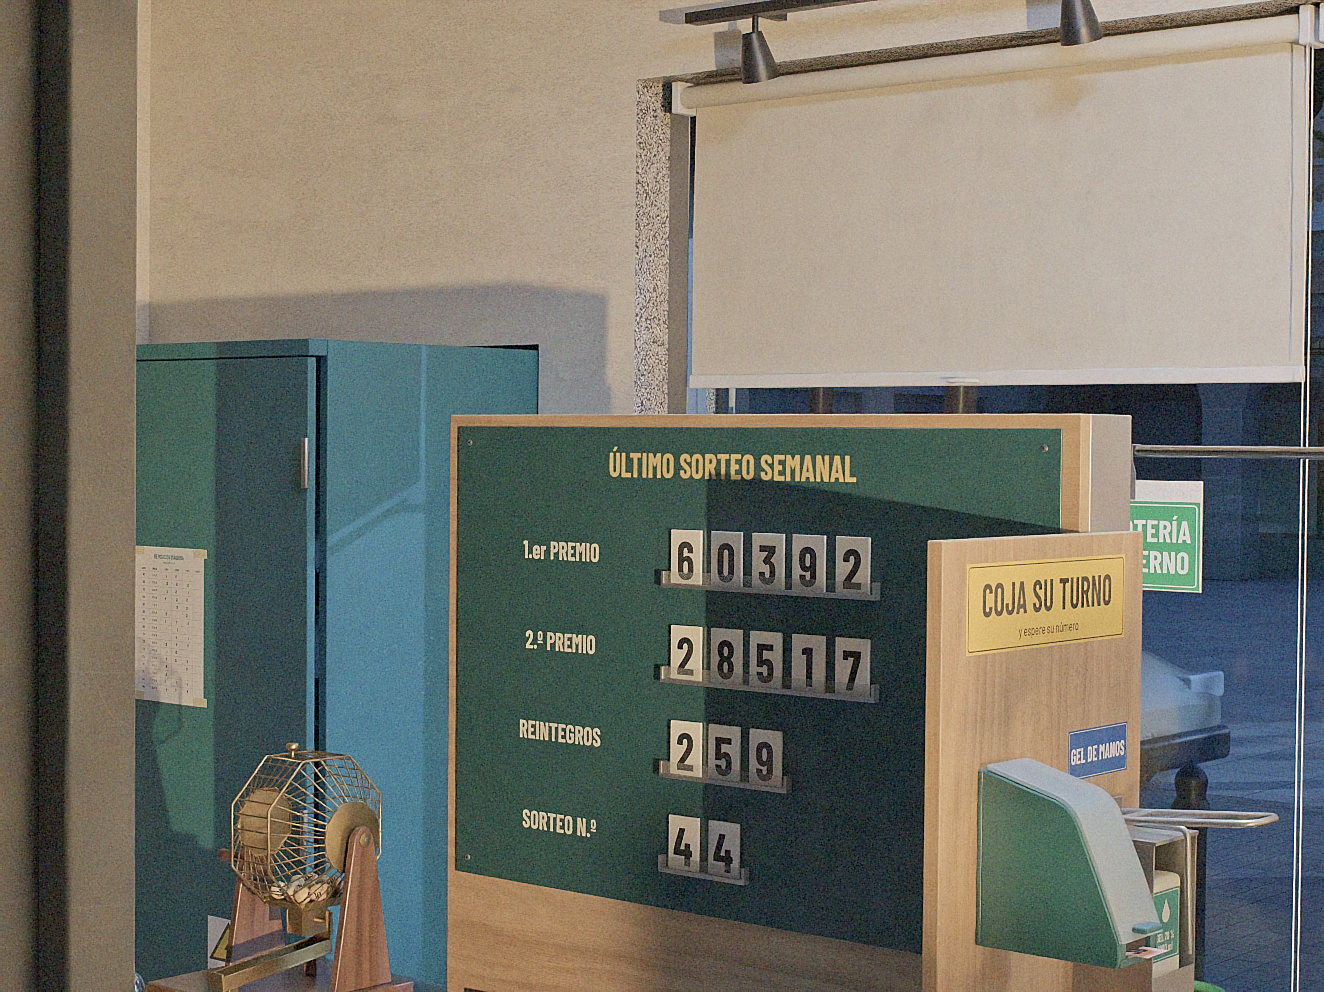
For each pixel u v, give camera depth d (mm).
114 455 533
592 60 4426
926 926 2087
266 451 4158
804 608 2515
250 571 4191
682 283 4417
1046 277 3872
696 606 2614
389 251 4802
